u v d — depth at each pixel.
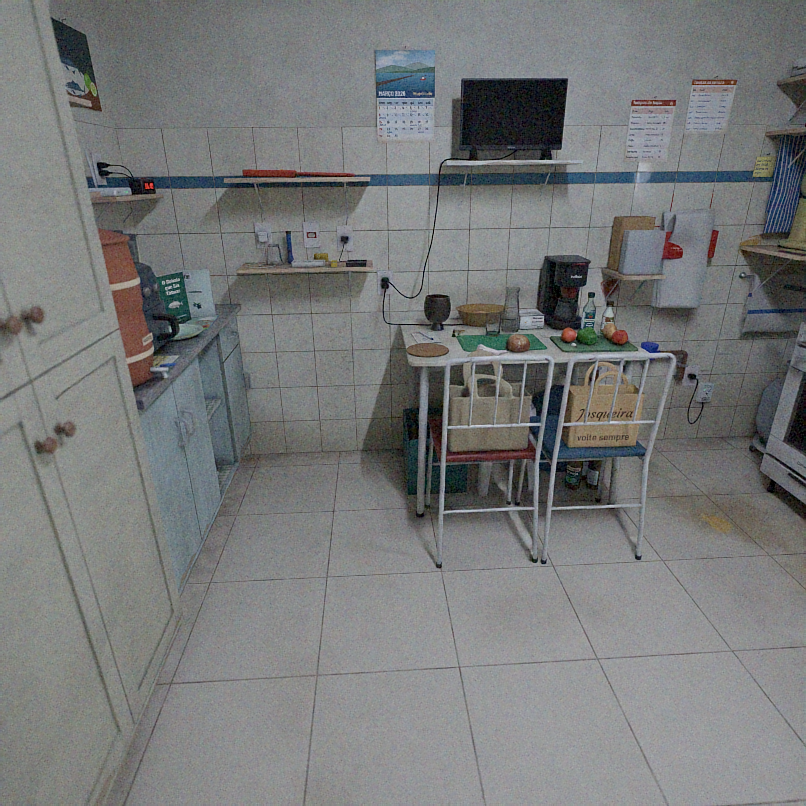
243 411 2.796
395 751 1.449
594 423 1.946
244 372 2.787
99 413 1.293
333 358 2.831
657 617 1.879
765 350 2.963
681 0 2.300
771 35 2.372
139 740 1.484
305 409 2.935
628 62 2.380
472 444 2.035
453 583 2.047
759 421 2.872
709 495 2.591
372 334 2.793
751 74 2.428
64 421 1.146
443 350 2.232
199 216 2.519
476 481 2.732
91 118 2.158
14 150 1.012
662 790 1.349
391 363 2.861
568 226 2.638
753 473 2.778
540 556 2.188
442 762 1.420
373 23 2.267
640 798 1.333
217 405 2.447
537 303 2.781
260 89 2.336
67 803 1.111
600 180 2.564
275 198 2.508
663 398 1.904
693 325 2.880
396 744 1.467
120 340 1.396
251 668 1.700
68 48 1.994
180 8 2.206
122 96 2.315
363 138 2.432
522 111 2.314
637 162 2.542
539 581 2.052
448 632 1.827
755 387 3.049
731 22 2.343
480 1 2.259
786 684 1.626
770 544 2.243
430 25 2.282
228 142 2.406
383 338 2.805
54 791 1.069
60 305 1.145
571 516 2.443
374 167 2.482
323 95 2.359
